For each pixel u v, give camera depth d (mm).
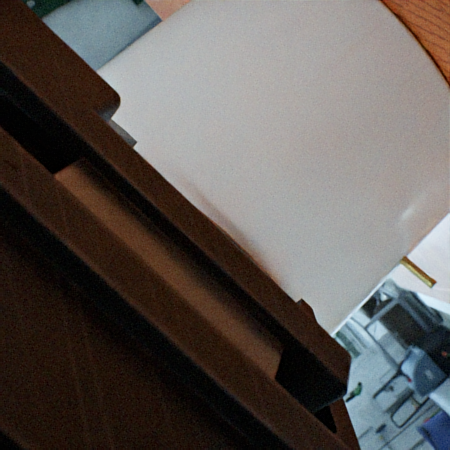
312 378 75
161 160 237
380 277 292
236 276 72
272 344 73
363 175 246
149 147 240
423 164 257
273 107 238
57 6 3123
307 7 247
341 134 240
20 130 75
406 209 265
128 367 56
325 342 77
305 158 238
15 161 58
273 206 238
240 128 237
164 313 59
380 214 258
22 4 79
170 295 61
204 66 249
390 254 280
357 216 252
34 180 58
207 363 58
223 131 237
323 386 75
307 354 74
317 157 239
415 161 254
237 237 236
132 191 70
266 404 61
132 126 246
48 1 3103
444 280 525
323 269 255
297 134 237
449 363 4439
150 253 67
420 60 243
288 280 249
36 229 56
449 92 249
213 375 58
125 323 58
